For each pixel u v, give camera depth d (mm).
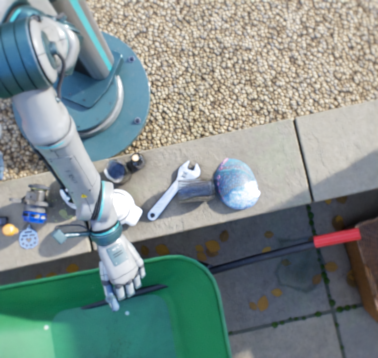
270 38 1823
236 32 1826
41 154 723
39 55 572
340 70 1808
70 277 1287
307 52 1816
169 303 1503
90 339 1504
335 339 1818
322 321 1824
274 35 1823
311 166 1317
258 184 1315
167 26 1832
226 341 1267
